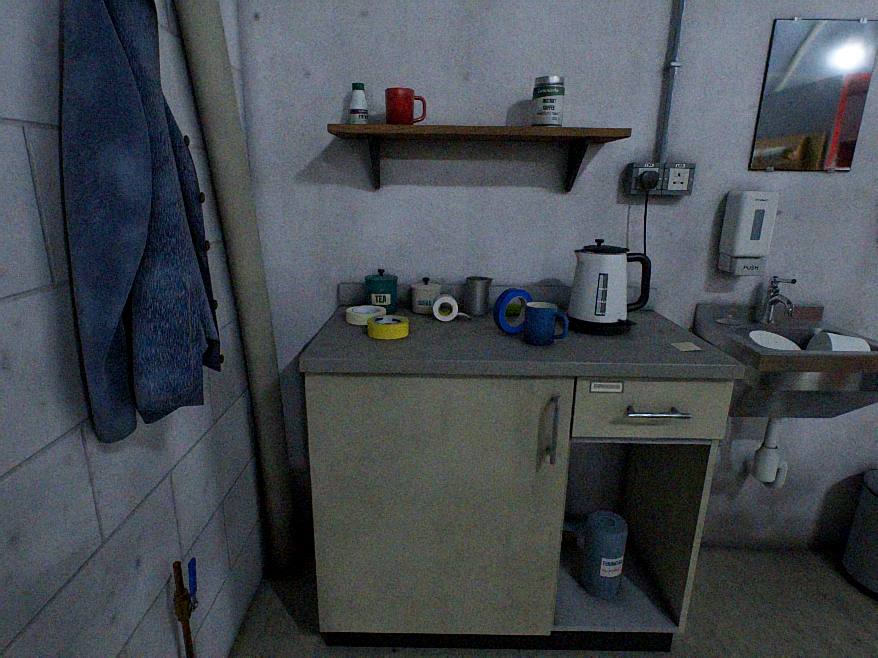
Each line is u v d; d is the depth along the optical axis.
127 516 0.947
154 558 1.041
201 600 1.257
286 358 1.699
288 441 1.782
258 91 1.477
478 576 1.325
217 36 1.097
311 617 1.561
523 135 1.316
